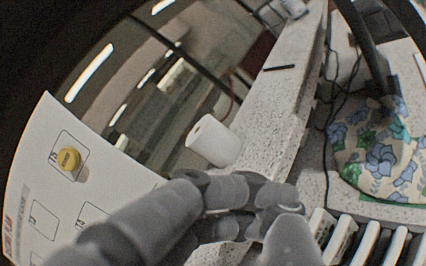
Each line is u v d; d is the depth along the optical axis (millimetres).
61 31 1120
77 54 1266
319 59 278
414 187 105
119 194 193
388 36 236
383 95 234
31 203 125
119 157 196
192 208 71
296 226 71
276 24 1301
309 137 399
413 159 123
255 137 286
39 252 113
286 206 90
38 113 141
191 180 87
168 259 63
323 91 438
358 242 140
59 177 155
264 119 295
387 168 172
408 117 164
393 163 163
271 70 397
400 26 171
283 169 210
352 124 292
